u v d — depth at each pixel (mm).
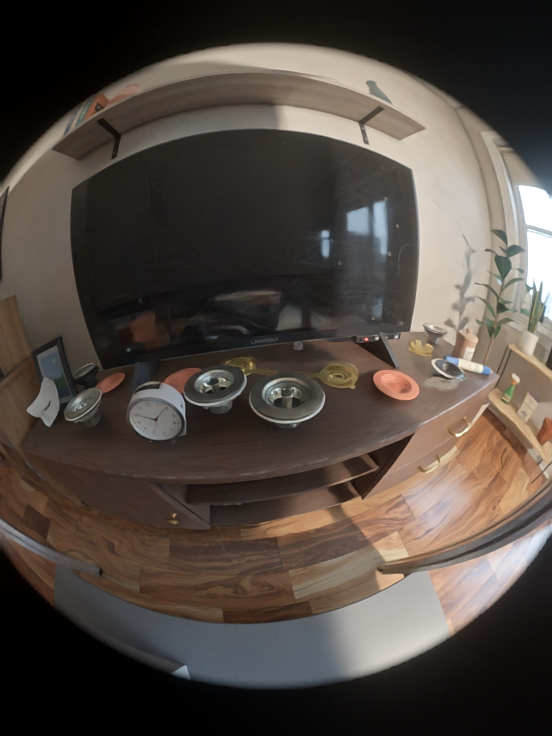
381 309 443
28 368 294
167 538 459
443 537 303
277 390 318
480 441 615
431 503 470
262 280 369
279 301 398
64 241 294
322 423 302
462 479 489
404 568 208
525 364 442
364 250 357
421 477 602
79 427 278
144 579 256
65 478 234
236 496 374
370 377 407
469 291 681
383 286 410
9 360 192
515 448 404
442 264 585
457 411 314
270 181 257
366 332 473
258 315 407
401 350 520
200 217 279
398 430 262
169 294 348
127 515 356
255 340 437
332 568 364
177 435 277
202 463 243
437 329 561
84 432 268
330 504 484
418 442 323
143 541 415
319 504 491
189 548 440
